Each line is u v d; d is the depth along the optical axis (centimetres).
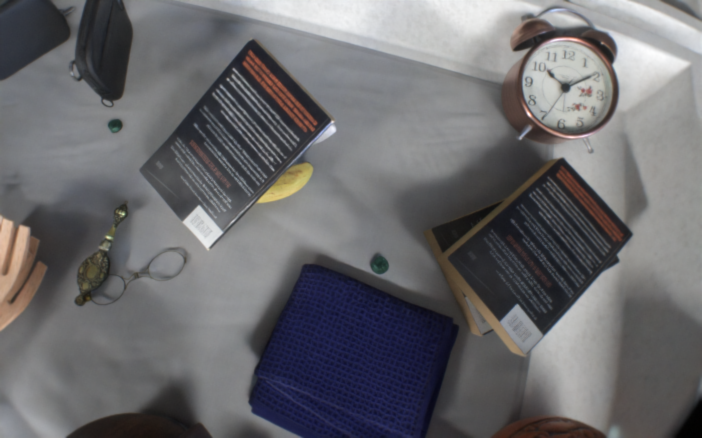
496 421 33.3
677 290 33.1
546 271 34.4
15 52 44.9
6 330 35.3
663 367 31.0
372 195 41.7
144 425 26.2
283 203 41.2
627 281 38.0
